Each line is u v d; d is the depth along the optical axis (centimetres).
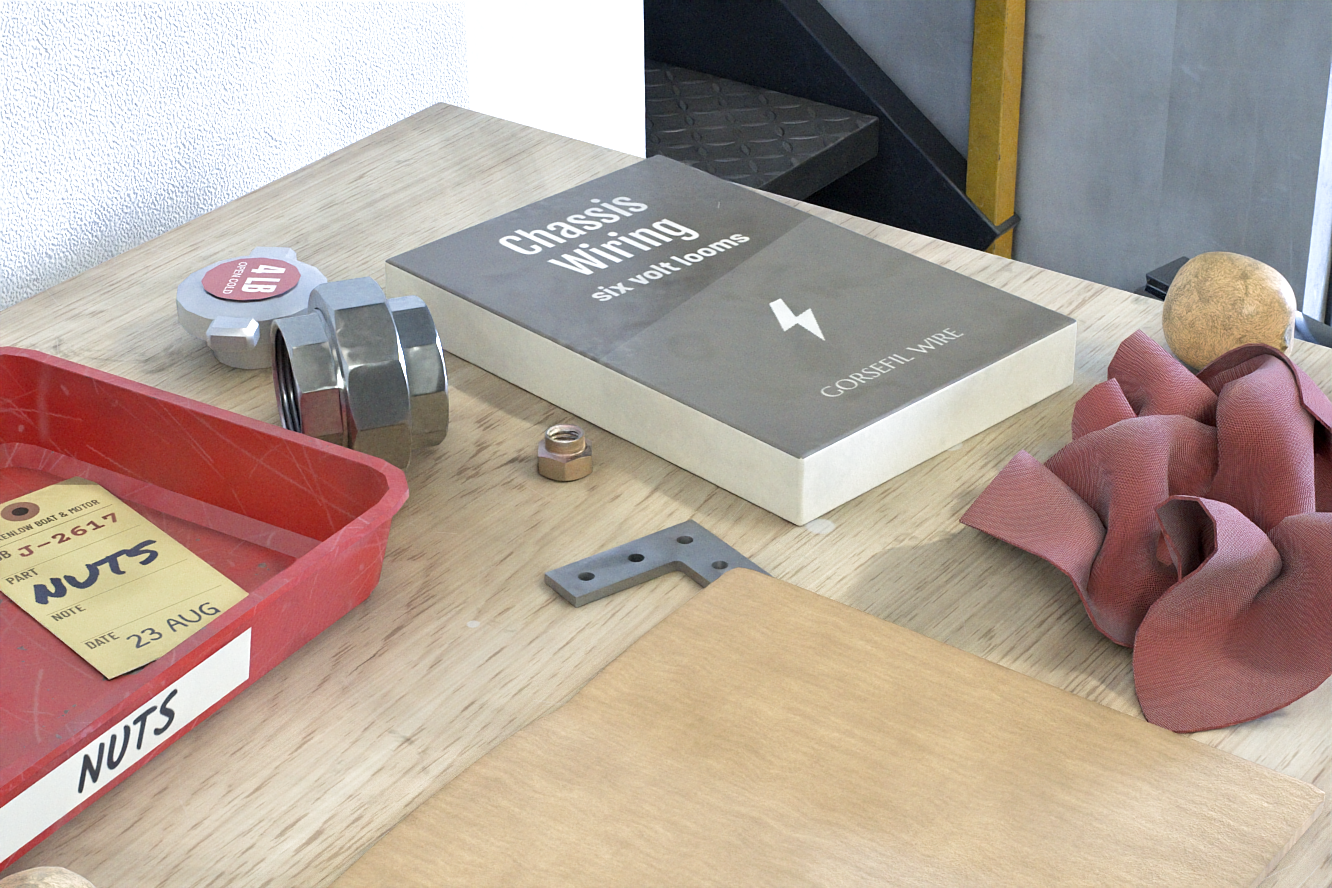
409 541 93.0
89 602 88.9
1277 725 83.0
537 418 100.6
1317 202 244.0
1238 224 249.1
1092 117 253.7
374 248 113.8
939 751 80.7
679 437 96.5
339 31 129.6
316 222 116.1
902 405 95.4
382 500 87.4
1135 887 75.2
